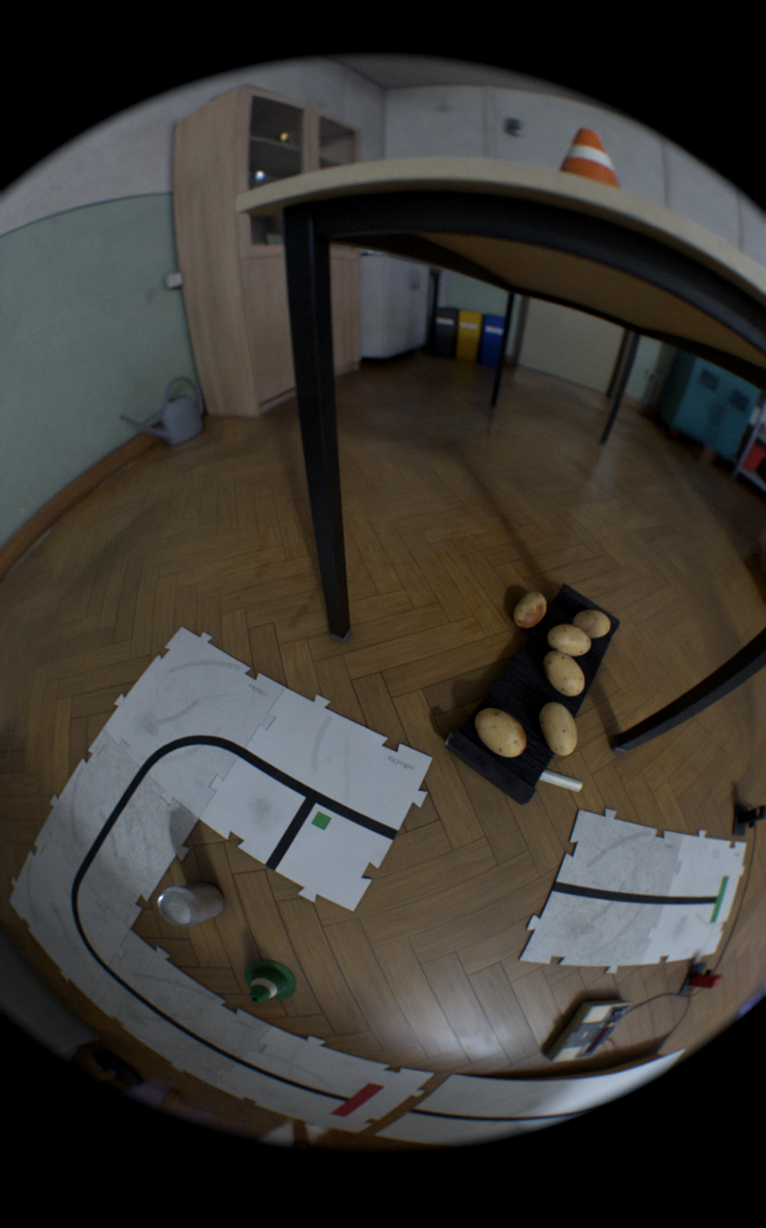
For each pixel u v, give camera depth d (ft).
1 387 1.698
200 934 1.077
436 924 1.206
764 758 1.408
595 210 0.239
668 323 1.266
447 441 4.139
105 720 1.827
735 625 2.327
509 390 6.035
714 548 3.118
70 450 3.121
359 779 1.717
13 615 2.339
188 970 0.896
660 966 0.652
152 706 1.916
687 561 2.900
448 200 0.387
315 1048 0.621
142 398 3.803
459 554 2.803
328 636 2.305
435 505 3.220
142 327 3.077
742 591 2.644
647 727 1.464
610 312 2.549
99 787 1.522
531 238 0.401
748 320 0.215
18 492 2.602
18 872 0.923
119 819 1.422
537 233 0.383
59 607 2.420
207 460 3.902
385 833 1.530
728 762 1.504
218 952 1.021
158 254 2.389
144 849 1.339
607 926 1.013
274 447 4.020
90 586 2.580
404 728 1.917
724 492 4.400
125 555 2.826
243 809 1.577
